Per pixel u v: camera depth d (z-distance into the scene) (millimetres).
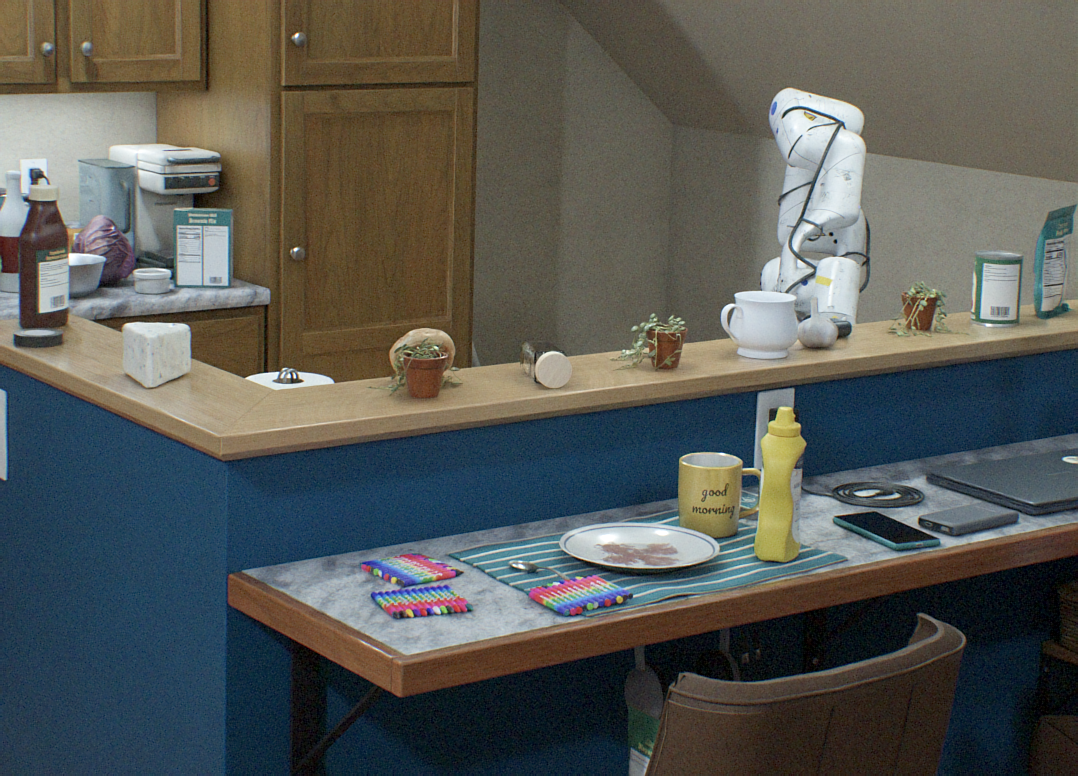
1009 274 3568
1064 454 3441
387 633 2552
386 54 5645
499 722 3058
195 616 2836
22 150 5776
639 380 3086
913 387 3438
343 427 2788
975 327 3576
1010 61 5402
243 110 5596
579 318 6942
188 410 2818
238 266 5682
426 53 5715
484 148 6629
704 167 6934
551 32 6707
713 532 2968
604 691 3162
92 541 3066
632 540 2925
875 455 3412
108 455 3005
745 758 2358
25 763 3311
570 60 6766
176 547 2864
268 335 5587
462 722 3020
